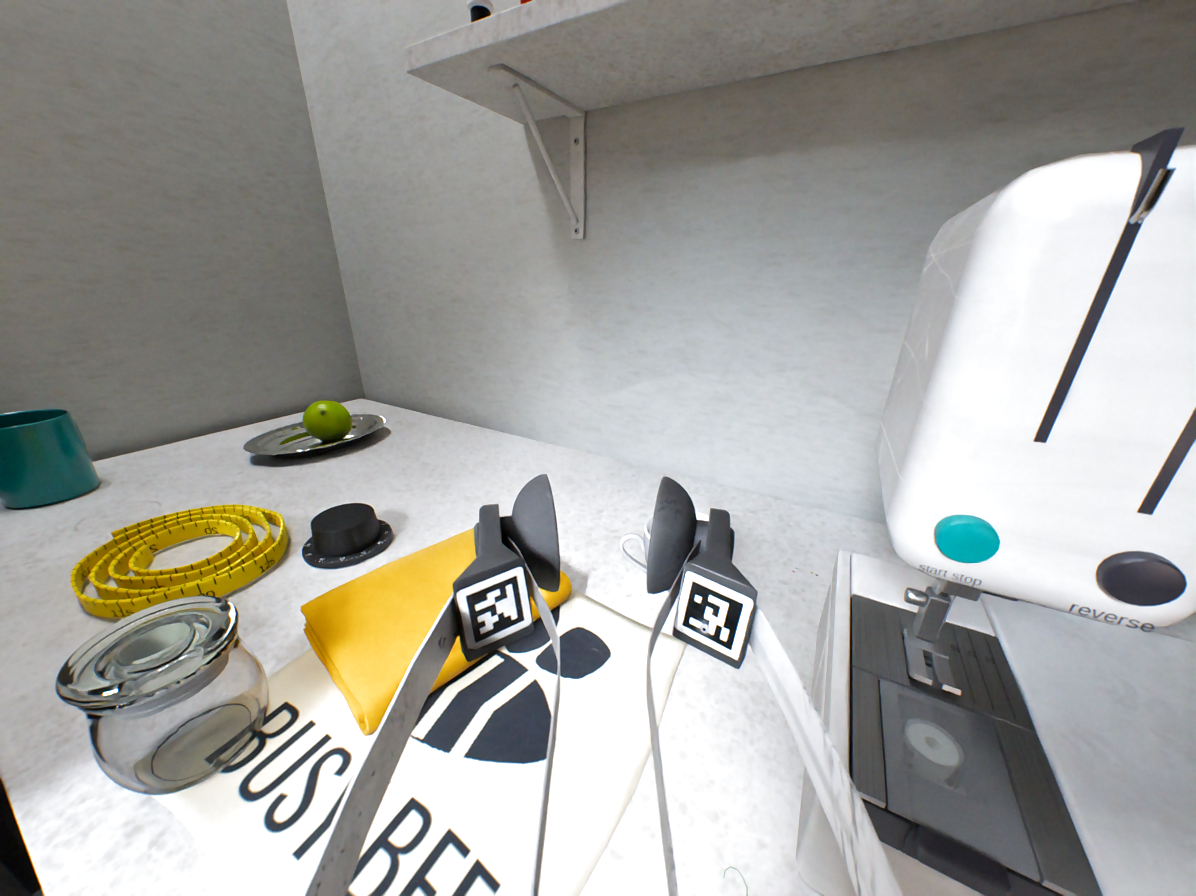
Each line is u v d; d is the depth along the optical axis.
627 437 0.643
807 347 0.482
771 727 0.262
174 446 0.668
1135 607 0.119
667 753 0.247
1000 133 0.358
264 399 0.797
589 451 0.688
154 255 0.638
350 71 0.688
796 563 0.413
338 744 0.249
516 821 0.215
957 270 0.133
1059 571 0.124
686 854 0.204
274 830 0.210
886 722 0.185
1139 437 0.108
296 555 0.416
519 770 0.237
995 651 0.216
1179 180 0.093
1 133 0.509
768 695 0.282
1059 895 0.133
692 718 0.267
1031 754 0.169
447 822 0.215
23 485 0.480
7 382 0.548
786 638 0.327
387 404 0.930
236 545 0.407
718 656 0.113
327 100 0.734
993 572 0.133
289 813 0.217
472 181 0.637
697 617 0.115
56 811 0.218
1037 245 0.106
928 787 0.161
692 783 0.233
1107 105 0.326
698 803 0.224
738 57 0.388
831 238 0.439
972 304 0.120
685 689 0.286
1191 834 0.145
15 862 0.640
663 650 0.314
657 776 0.077
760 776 0.237
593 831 0.212
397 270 0.780
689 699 0.279
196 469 0.592
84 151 0.564
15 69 0.508
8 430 0.460
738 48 0.372
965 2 0.307
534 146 0.570
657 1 0.310
